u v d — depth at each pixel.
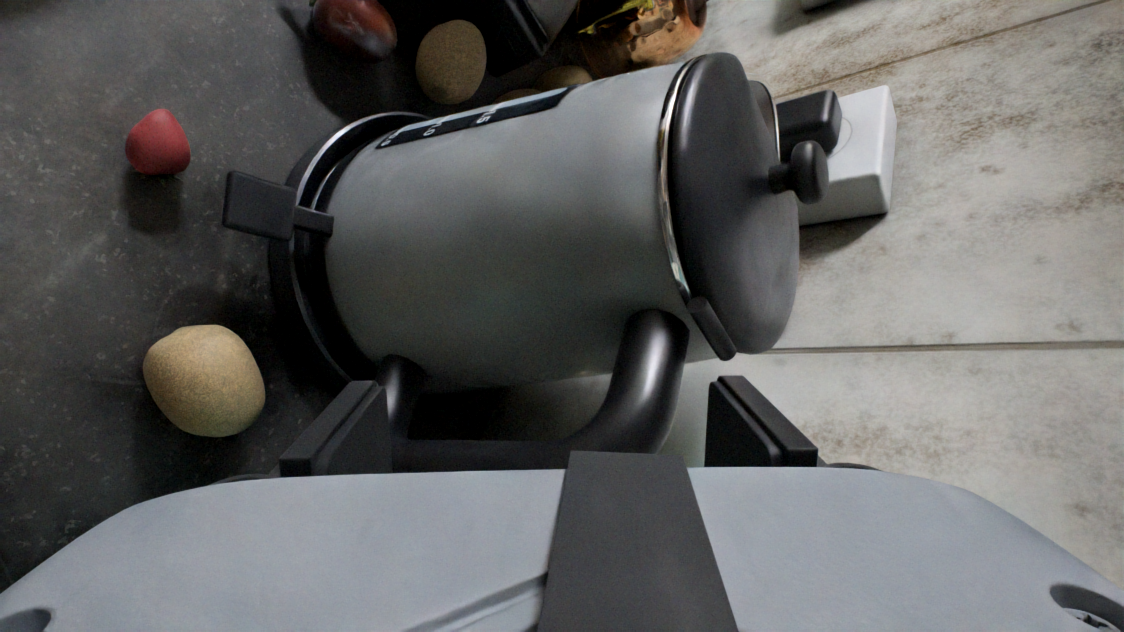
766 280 0.221
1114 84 0.304
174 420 0.238
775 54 0.507
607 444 0.180
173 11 0.270
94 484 0.238
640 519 0.051
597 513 0.052
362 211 0.270
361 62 0.329
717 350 0.203
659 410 0.185
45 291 0.229
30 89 0.229
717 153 0.196
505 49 0.394
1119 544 0.193
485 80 0.427
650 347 0.196
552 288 0.220
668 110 0.192
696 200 0.187
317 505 0.058
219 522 0.055
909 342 0.276
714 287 0.194
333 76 0.332
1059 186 0.285
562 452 0.186
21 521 0.220
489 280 0.233
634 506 0.054
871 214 0.333
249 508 0.058
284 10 0.312
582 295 0.215
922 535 0.053
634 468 0.062
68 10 0.240
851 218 0.344
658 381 0.189
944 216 0.310
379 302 0.270
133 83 0.256
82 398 0.236
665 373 0.192
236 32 0.292
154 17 0.264
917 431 0.249
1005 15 0.381
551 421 0.373
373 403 0.121
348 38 0.313
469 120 0.259
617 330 0.220
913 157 0.347
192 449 0.266
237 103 0.290
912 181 0.336
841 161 0.332
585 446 0.183
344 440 0.104
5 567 0.216
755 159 0.218
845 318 0.303
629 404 0.185
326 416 0.109
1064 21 0.350
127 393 0.248
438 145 0.258
